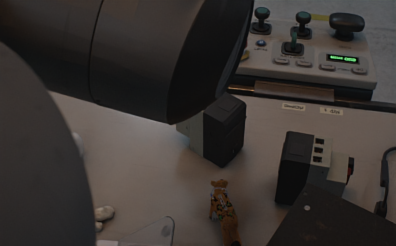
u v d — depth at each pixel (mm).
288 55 897
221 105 715
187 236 700
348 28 909
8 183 107
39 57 317
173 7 298
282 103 840
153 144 793
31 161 116
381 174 725
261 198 735
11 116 119
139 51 301
